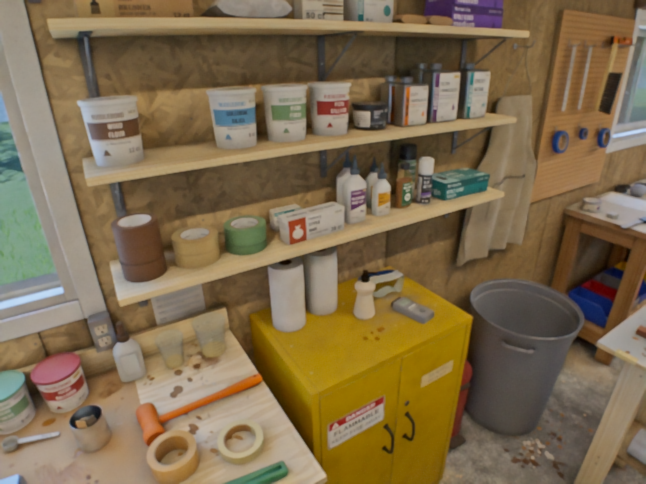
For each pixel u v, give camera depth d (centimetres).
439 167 164.5
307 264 131.3
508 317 213.3
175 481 83.7
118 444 93.2
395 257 169.5
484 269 210.4
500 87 167.5
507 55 163.1
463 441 187.8
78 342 111.1
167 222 113.1
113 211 104.3
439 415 147.4
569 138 206.9
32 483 83.3
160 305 120.4
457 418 186.3
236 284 132.6
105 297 111.0
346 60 125.0
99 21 70.1
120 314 115.0
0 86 82.6
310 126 126.5
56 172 93.2
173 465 83.2
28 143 89.1
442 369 136.0
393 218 132.2
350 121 133.8
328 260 129.4
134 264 95.1
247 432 96.5
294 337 126.8
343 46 122.7
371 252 160.8
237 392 108.5
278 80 115.7
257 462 89.0
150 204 108.9
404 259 173.0
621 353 132.1
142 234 92.9
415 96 122.0
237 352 123.6
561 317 191.7
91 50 89.3
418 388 132.2
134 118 86.0
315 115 112.0
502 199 185.4
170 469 82.3
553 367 173.4
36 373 99.4
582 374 230.5
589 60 186.8
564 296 191.2
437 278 190.7
